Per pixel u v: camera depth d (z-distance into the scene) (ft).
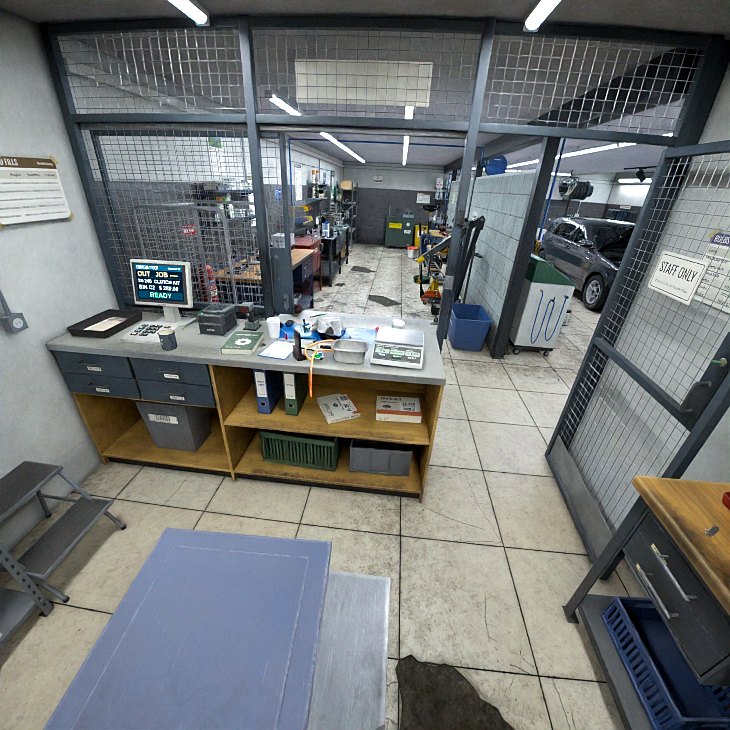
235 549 2.121
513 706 4.192
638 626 4.578
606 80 6.787
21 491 5.013
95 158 6.672
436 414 5.901
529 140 11.127
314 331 6.933
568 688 4.364
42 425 6.082
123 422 7.926
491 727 4.016
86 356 6.001
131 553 5.743
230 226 12.537
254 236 14.340
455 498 7.167
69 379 6.308
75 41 5.920
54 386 6.262
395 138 17.147
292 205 18.874
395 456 6.997
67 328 6.126
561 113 8.892
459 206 5.909
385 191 35.467
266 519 6.512
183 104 8.994
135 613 1.756
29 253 5.580
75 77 6.024
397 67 5.175
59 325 6.259
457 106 9.926
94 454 7.316
